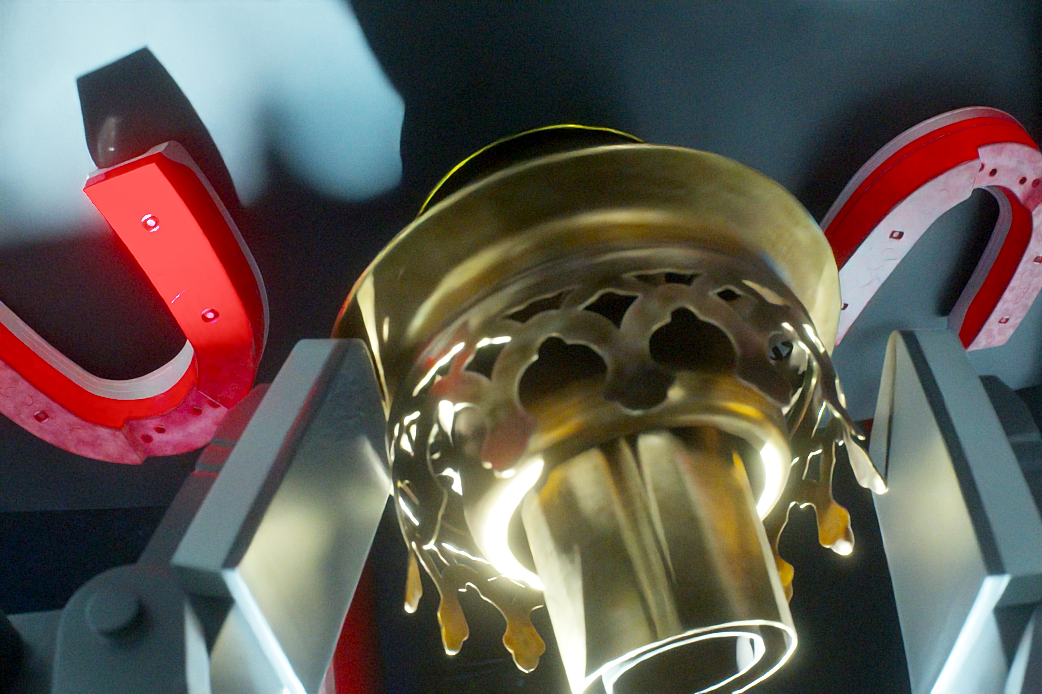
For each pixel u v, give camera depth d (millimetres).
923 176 125
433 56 112
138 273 128
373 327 94
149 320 135
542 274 82
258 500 69
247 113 113
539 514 86
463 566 107
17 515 1029
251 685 65
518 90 118
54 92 103
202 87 109
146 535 1094
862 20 116
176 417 137
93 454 138
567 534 81
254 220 126
